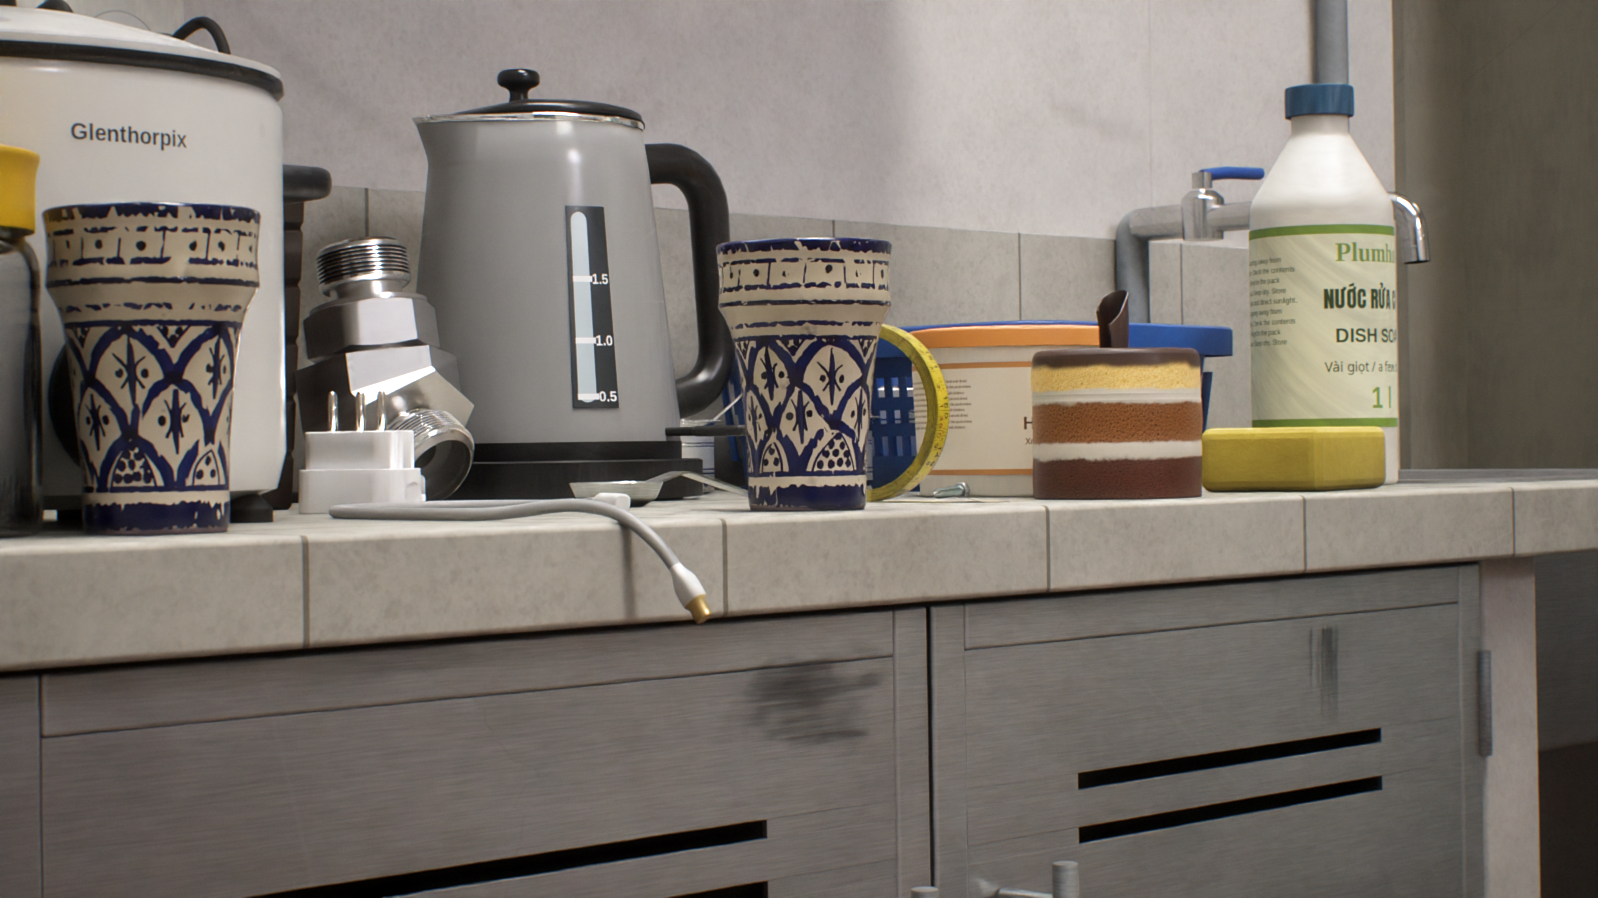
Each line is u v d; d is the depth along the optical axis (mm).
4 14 1052
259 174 1101
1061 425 1307
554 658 1038
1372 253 1554
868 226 1894
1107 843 1272
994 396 1394
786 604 1085
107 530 956
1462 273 2427
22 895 880
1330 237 1548
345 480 1241
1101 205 2088
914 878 1178
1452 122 2420
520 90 1470
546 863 1691
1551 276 2364
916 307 1927
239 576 905
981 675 1212
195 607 893
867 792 1159
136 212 941
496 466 1392
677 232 1767
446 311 1426
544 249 1415
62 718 891
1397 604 1446
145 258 942
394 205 1609
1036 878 1236
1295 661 1381
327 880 965
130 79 1040
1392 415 1565
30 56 1018
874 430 1624
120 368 950
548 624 999
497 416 1405
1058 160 2053
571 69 1717
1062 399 1306
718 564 1059
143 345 948
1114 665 1278
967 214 1979
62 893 891
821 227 1861
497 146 1424
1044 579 1197
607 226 1431
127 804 909
